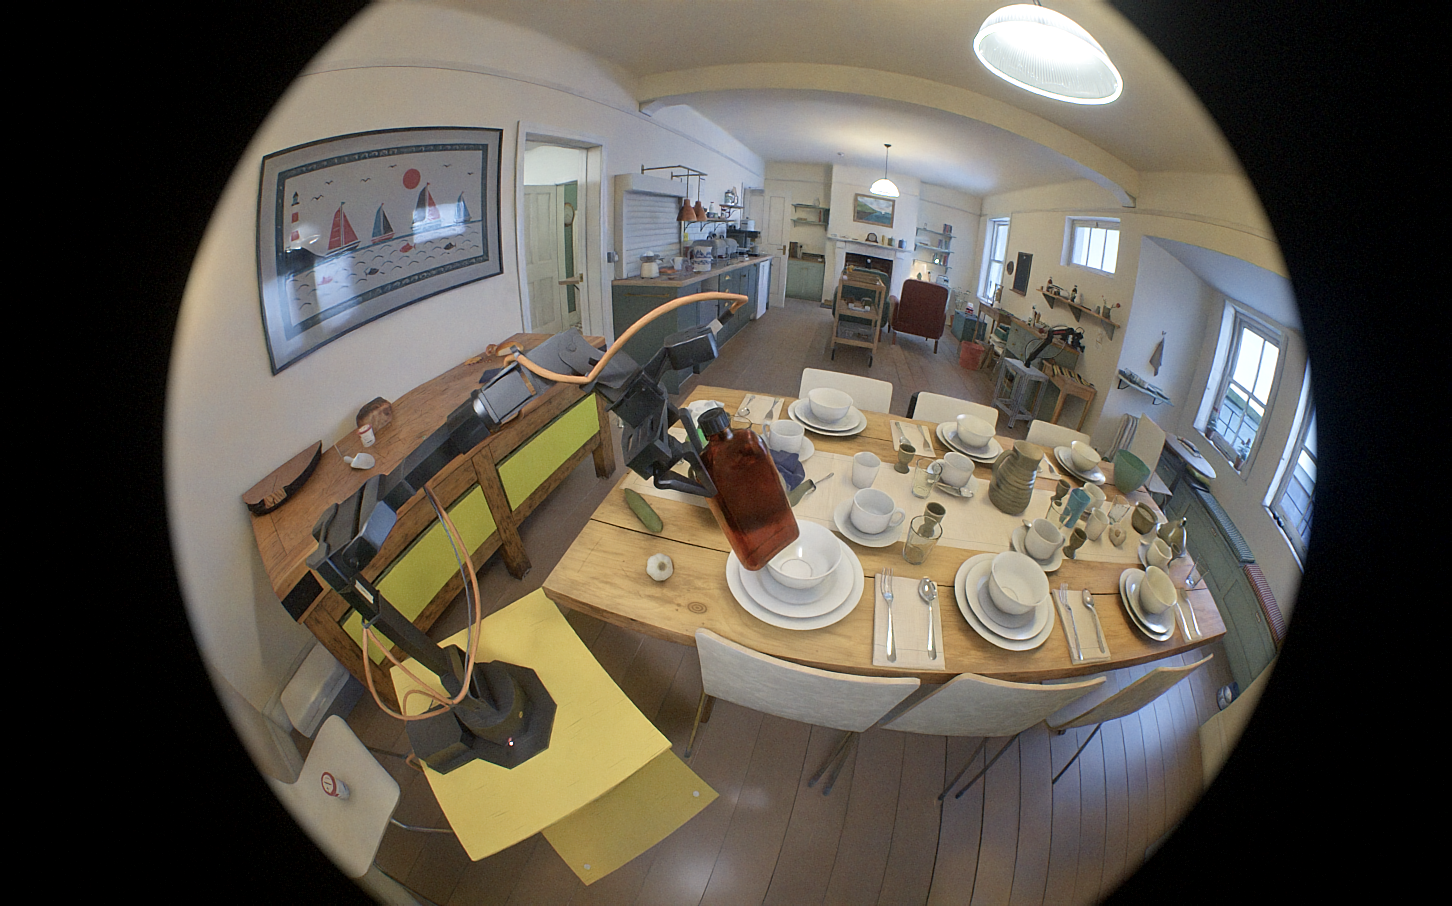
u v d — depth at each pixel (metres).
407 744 0.700
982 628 0.559
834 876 0.583
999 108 1.529
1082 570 0.665
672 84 2.072
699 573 0.701
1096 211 2.031
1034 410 2.952
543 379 0.322
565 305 4.609
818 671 0.463
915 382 3.748
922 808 0.746
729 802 0.825
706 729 1.046
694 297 0.300
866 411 1.315
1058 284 3.047
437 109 0.831
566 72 1.419
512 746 0.417
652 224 3.053
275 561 0.409
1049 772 0.705
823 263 6.625
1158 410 2.034
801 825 0.753
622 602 0.630
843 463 1.032
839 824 0.745
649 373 0.376
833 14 1.055
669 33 1.364
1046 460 1.077
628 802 0.782
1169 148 0.592
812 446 1.058
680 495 0.889
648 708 1.093
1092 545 0.733
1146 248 1.482
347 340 0.910
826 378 1.416
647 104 2.238
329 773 0.229
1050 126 1.421
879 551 0.761
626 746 0.471
